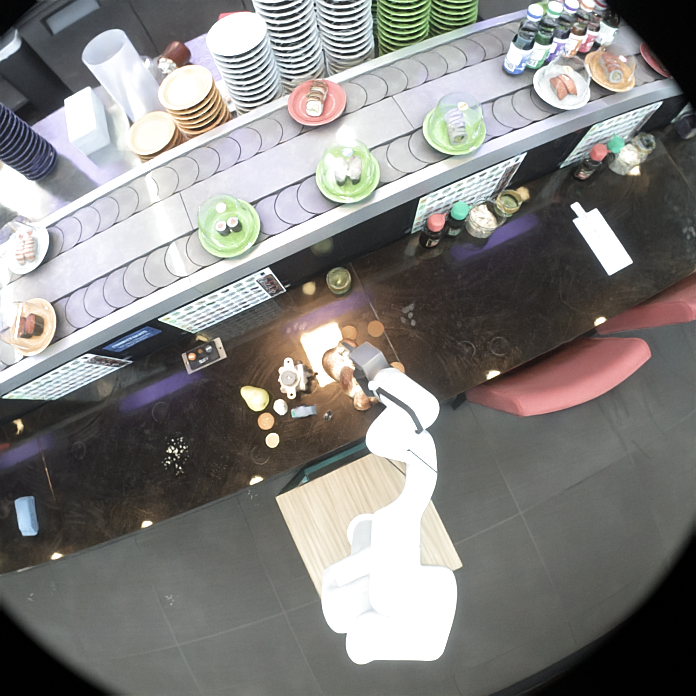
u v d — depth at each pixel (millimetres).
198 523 1775
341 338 1143
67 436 1182
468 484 1674
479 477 1674
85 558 1797
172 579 1731
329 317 1160
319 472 1761
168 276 892
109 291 904
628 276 1077
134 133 1021
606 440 1633
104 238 932
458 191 1022
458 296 1127
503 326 1094
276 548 1712
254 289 1071
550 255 1119
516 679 1451
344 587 796
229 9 2068
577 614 1485
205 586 1709
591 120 893
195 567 1732
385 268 1171
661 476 1561
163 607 1707
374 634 578
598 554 1533
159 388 1178
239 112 1028
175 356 1193
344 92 907
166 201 931
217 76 1203
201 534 1762
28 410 1224
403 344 1118
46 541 1118
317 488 1205
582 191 1147
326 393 1115
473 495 1661
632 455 1602
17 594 1790
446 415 1747
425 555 1126
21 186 1217
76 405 1200
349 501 1186
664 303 1023
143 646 1672
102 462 1151
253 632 1641
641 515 1539
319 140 915
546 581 1540
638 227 1102
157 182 951
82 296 911
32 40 1679
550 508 1607
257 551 1718
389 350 1119
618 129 1041
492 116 881
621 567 1502
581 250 1110
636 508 1550
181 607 1698
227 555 1729
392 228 1104
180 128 995
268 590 1675
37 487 1159
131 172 964
